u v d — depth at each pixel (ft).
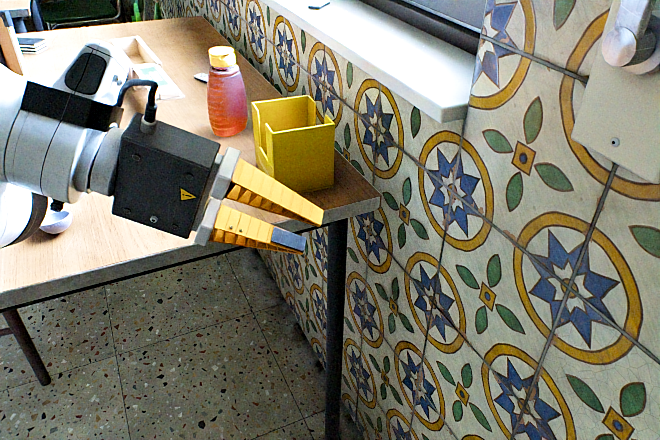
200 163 1.317
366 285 3.337
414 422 3.162
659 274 1.432
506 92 1.799
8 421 4.226
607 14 1.390
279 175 2.434
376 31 2.769
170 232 1.532
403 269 2.816
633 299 1.528
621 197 1.484
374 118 2.710
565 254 1.728
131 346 4.873
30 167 1.265
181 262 2.393
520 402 2.146
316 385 4.544
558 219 1.720
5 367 4.661
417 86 2.136
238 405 4.373
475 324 2.311
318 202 2.477
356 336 3.727
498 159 1.917
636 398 1.604
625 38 1.198
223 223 1.522
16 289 1.975
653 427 1.571
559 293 1.796
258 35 4.133
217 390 4.490
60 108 1.255
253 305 5.327
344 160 2.813
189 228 1.507
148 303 5.332
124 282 5.584
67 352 4.806
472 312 2.310
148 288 5.513
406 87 2.155
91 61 1.282
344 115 3.033
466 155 2.084
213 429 4.190
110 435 4.137
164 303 5.335
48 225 2.172
